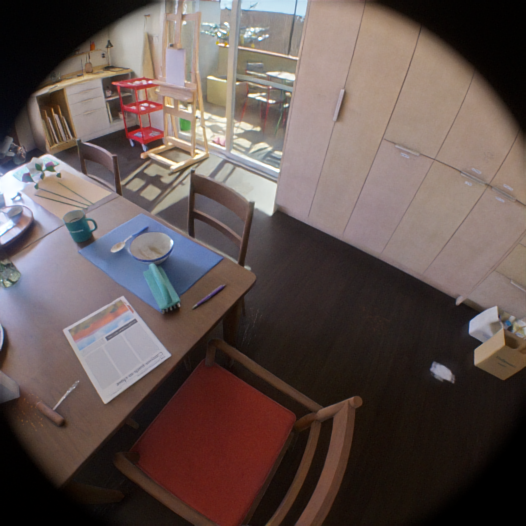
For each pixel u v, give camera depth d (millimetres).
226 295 858
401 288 2045
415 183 1668
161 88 2638
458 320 1893
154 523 932
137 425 1167
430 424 1351
